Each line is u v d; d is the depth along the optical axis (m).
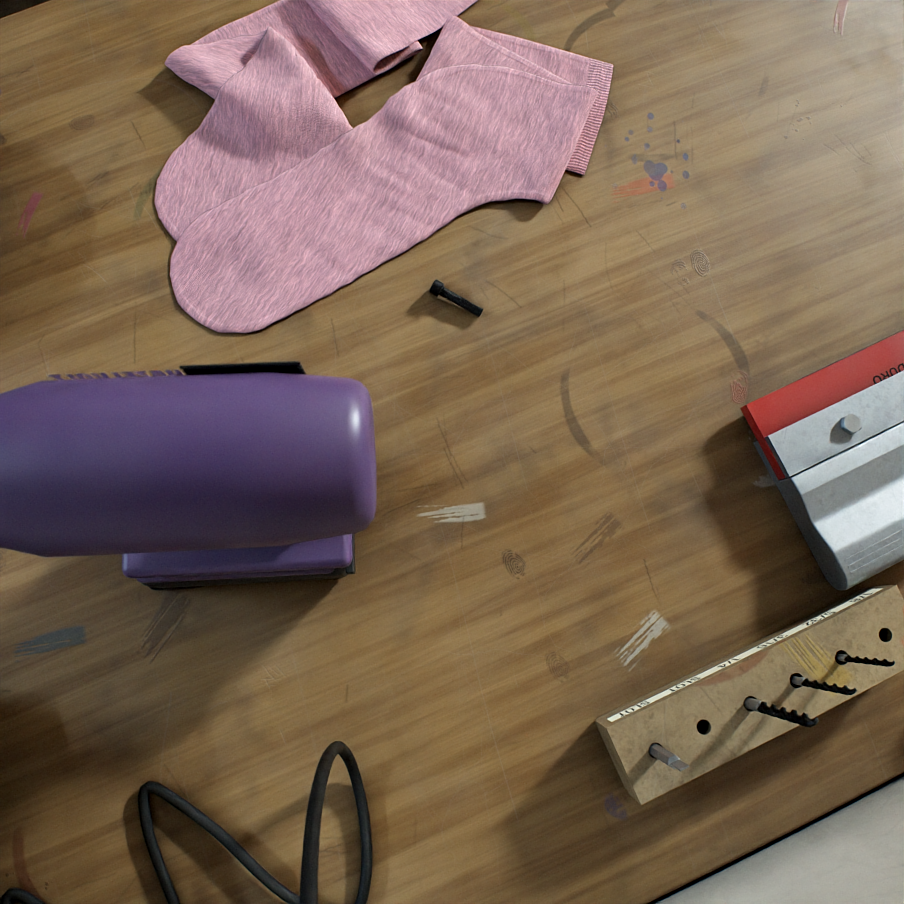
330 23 0.545
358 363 0.515
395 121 0.537
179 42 0.552
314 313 0.520
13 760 0.463
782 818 0.473
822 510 0.487
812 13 0.575
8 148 0.533
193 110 0.543
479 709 0.478
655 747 0.440
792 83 0.563
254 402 0.265
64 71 0.545
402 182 0.535
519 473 0.505
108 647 0.477
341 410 0.267
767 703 0.452
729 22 0.571
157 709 0.472
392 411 0.510
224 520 0.265
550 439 0.510
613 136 0.550
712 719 0.449
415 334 0.520
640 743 0.445
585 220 0.538
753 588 0.497
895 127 0.560
